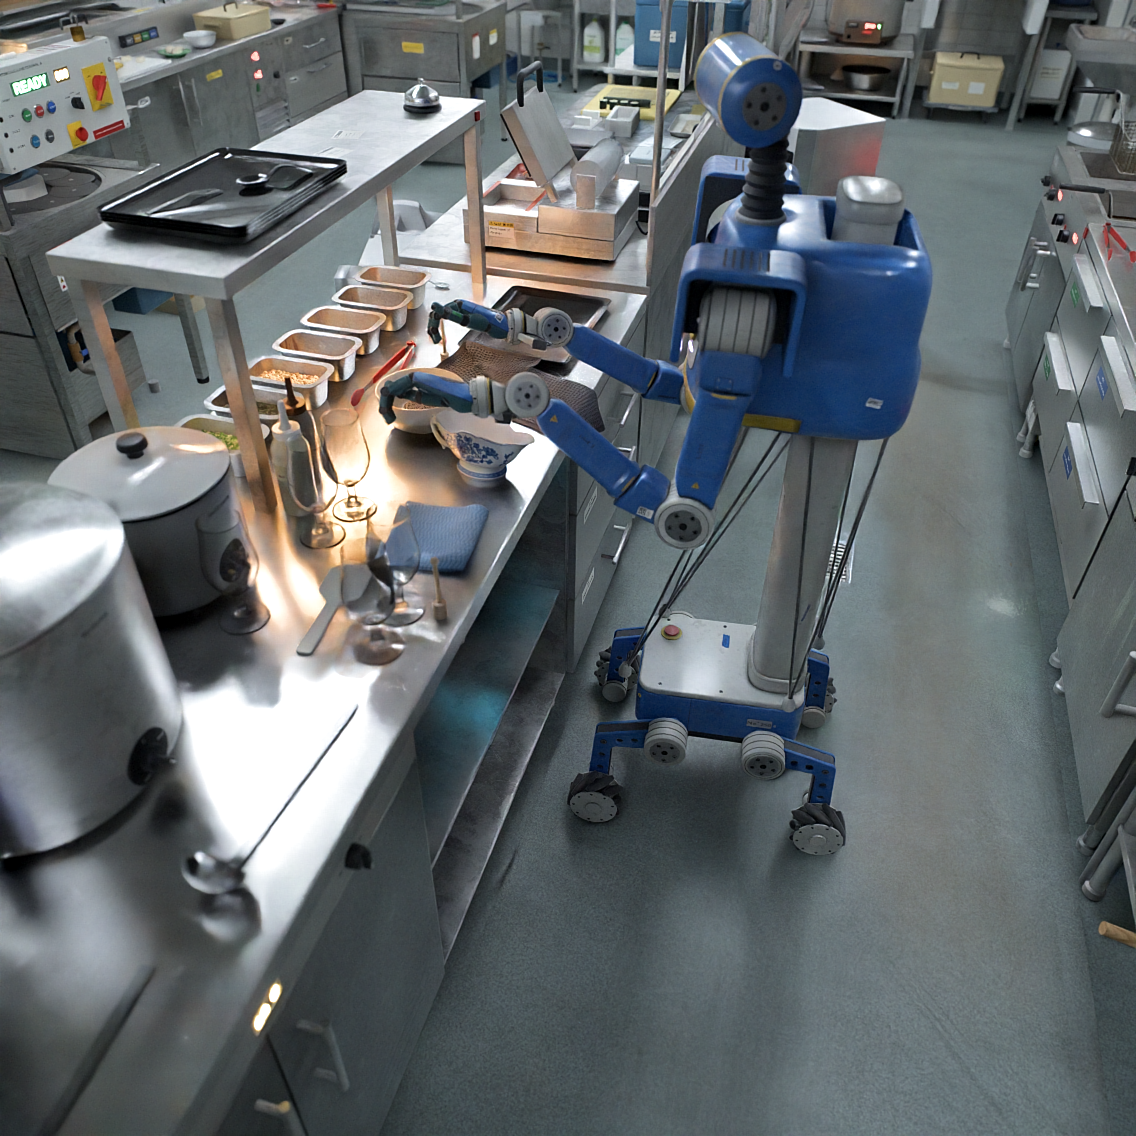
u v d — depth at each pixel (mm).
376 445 1793
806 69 7312
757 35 3888
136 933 1020
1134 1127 1669
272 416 1744
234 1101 1006
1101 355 2417
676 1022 1803
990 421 3576
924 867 2072
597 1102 1690
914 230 1491
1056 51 6693
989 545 2977
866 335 1419
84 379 3331
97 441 1424
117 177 3142
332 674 1324
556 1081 1717
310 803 1154
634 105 3654
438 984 1712
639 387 1820
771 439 3456
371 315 2095
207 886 1017
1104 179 3293
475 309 1698
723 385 1374
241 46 4717
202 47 4548
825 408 1499
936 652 2598
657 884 2032
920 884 2039
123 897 1053
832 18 6898
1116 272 2635
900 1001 1839
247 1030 979
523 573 2167
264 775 1186
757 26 3873
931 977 1878
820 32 7204
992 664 2564
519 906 1987
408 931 1481
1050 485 2973
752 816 2171
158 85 4259
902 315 1395
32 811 1039
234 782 1177
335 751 1218
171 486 1319
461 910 1834
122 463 1338
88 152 3944
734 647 2109
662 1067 1738
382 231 2387
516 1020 1802
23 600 960
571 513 2043
